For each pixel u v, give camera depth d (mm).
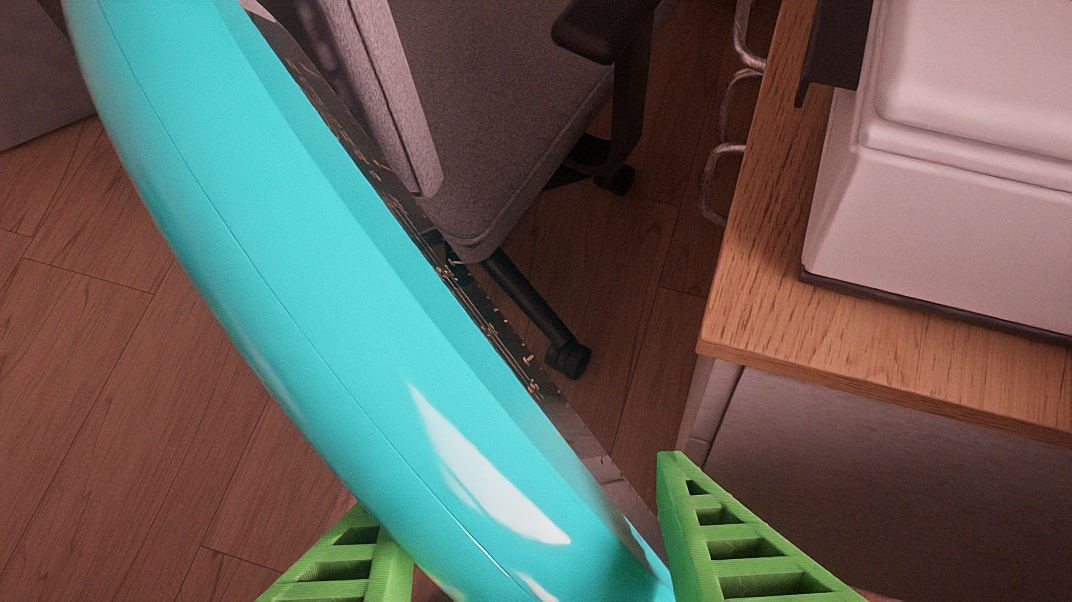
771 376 533
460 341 138
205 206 124
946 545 687
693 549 131
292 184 127
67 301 1397
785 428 591
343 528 140
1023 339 499
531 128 936
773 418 583
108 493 1251
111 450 1280
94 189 1495
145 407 1309
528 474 131
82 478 1262
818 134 569
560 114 946
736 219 543
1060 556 638
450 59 972
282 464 1260
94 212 1473
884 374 493
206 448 1276
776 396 554
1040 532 612
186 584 1188
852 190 431
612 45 707
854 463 606
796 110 579
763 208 545
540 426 148
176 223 126
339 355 121
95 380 1332
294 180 127
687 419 843
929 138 391
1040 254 428
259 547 1207
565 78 965
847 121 442
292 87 156
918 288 482
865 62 434
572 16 719
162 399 1313
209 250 124
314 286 122
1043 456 516
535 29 994
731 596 127
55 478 1264
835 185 436
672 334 1327
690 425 682
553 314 1256
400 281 130
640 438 1256
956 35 383
